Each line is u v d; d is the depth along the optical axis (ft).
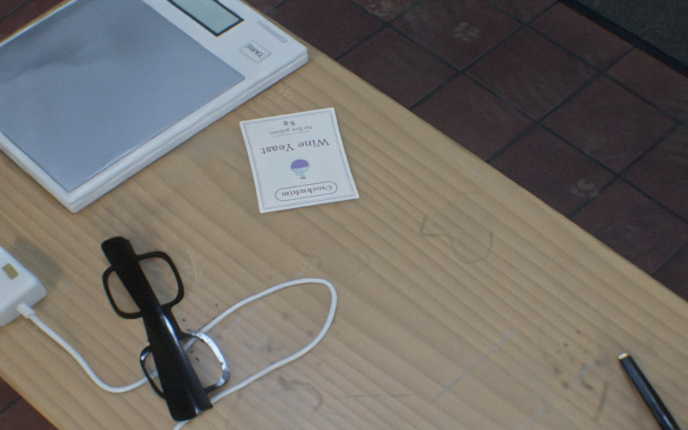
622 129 6.062
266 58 2.749
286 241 2.598
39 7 6.534
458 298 2.524
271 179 2.660
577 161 5.970
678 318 2.490
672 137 6.034
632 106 6.132
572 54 6.311
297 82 2.807
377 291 2.536
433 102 6.162
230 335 2.491
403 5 6.484
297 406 2.410
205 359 2.464
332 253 2.582
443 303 2.519
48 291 2.547
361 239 2.598
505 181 2.664
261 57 2.740
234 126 2.748
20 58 2.753
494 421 2.386
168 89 2.699
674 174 5.923
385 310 2.514
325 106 2.772
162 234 2.612
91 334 2.496
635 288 2.528
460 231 2.604
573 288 2.531
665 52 6.284
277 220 2.625
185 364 2.405
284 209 2.627
